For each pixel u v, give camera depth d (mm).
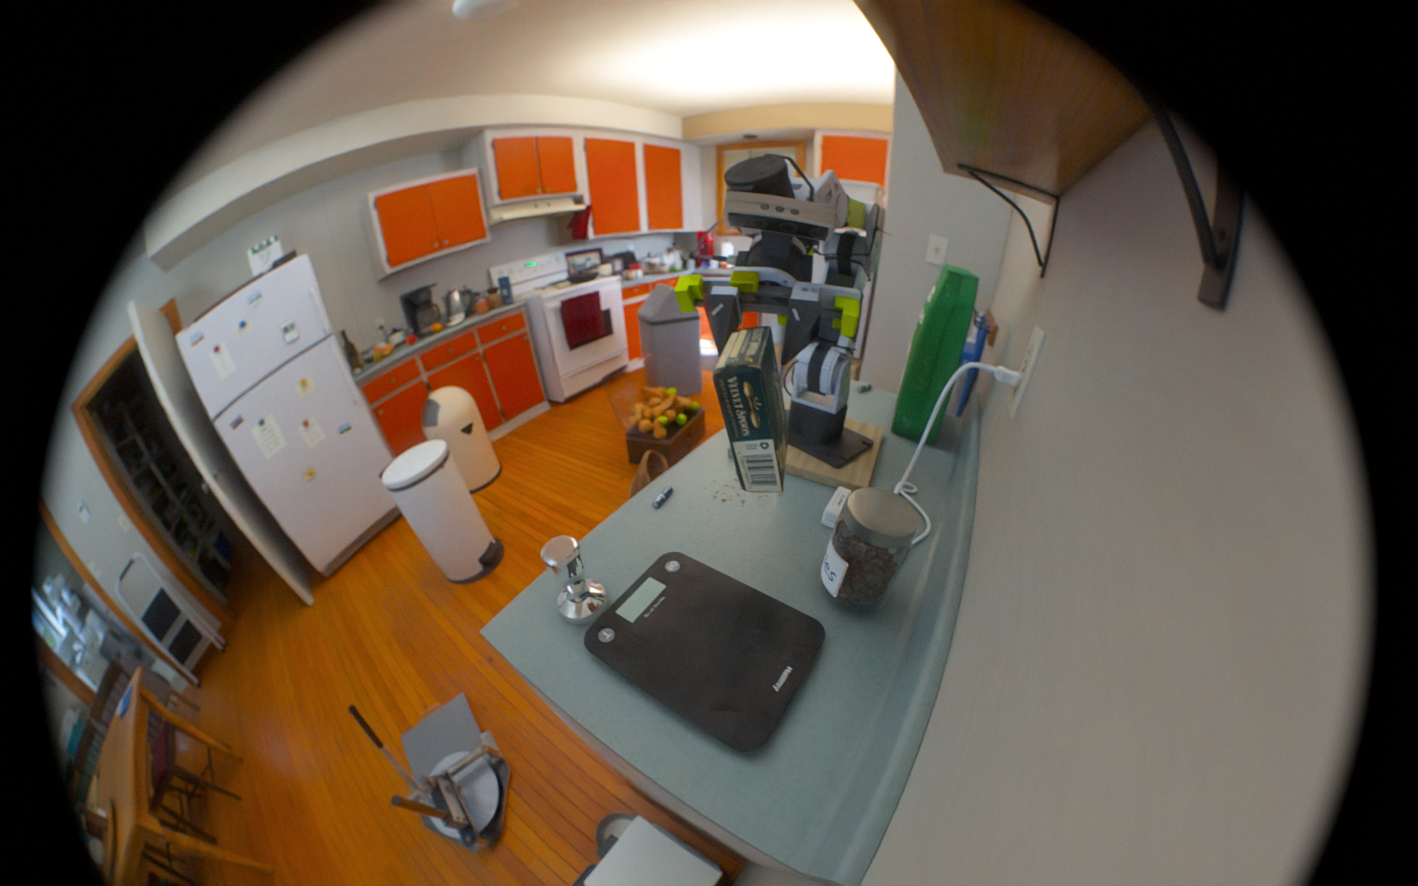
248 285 509
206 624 1111
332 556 1551
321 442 1256
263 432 938
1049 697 110
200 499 1546
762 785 301
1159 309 57
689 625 384
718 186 2544
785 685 340
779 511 523
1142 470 81
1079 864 51
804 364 502
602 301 2402
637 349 3076
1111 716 69
